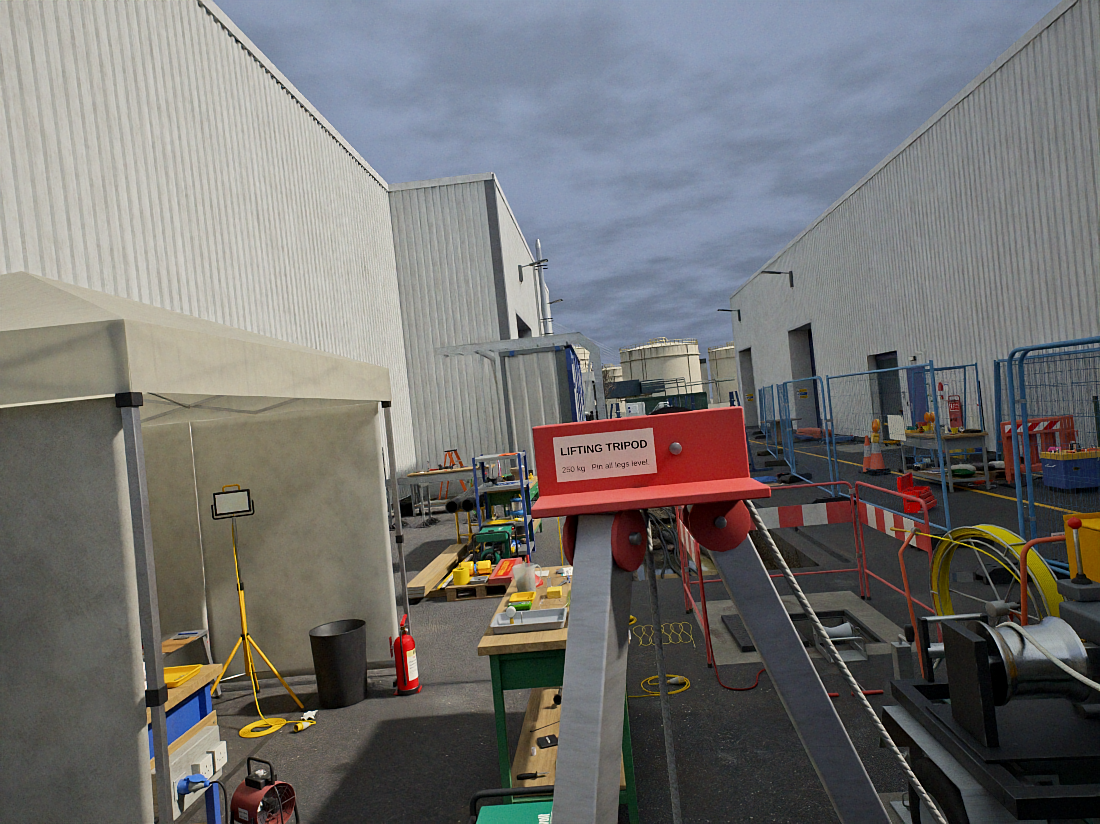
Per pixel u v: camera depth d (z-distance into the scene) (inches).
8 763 104.02
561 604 146.09
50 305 118.29
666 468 28.84
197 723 124.61
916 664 189.23
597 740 24.34
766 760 147.43
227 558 221.41
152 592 101.21
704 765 147.70
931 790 100.86
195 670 125.08
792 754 148.88
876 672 186.30
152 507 222.83
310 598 219.78
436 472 598.43
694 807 133.22
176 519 222.34
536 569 181.36
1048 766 96.15
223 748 124.38
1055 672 91.44
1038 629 94.68
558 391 650.33
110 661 103.08
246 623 221.16
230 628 221.36
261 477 220.60
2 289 146.64
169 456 222.43
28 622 103.83
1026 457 250.80
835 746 28.51
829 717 28.52
